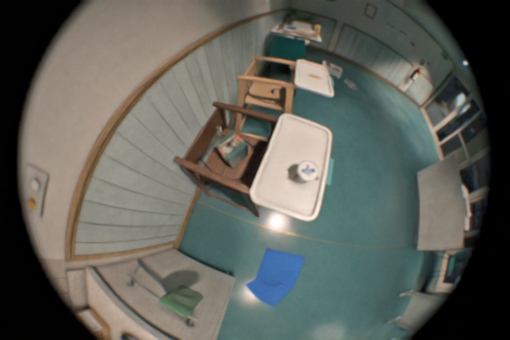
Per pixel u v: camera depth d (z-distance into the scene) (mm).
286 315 707
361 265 858
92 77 162
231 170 730
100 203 293
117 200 375
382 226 1000
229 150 639
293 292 816
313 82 713
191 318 250
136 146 437
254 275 898
